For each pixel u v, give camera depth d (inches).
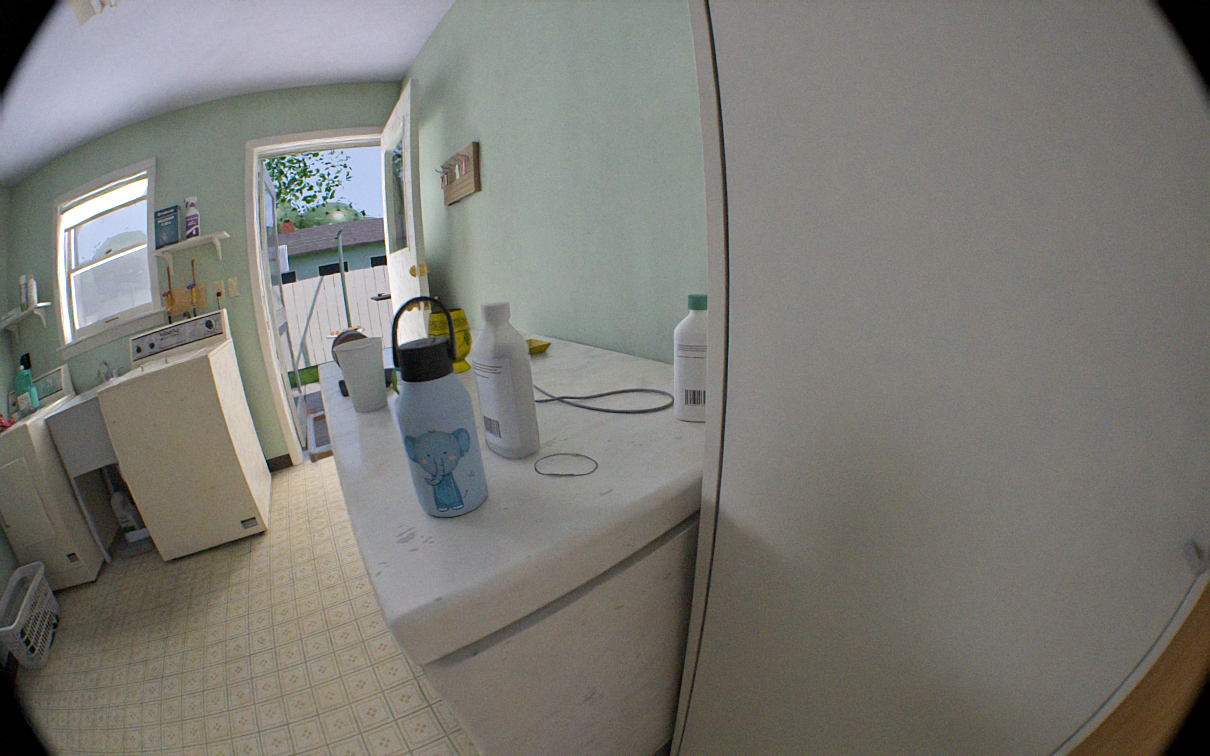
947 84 5.39
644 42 27.51
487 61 46.67
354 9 43.61
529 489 15.43
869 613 10.12
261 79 52.87
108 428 33.71
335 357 31.92
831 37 6.99
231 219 63.71
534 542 12.38
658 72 27.69
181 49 26.61
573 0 31.46
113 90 20.22
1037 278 5.29
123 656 19.98
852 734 10.74
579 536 12.73
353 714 29.73
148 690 18.33
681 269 32.11
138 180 42.57
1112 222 3.29
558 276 45.37
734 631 15.13
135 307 51.88
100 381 44.61
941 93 5.62
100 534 36.13
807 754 12.71
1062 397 5.23
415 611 9.38
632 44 28.47
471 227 60.60
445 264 73.10
